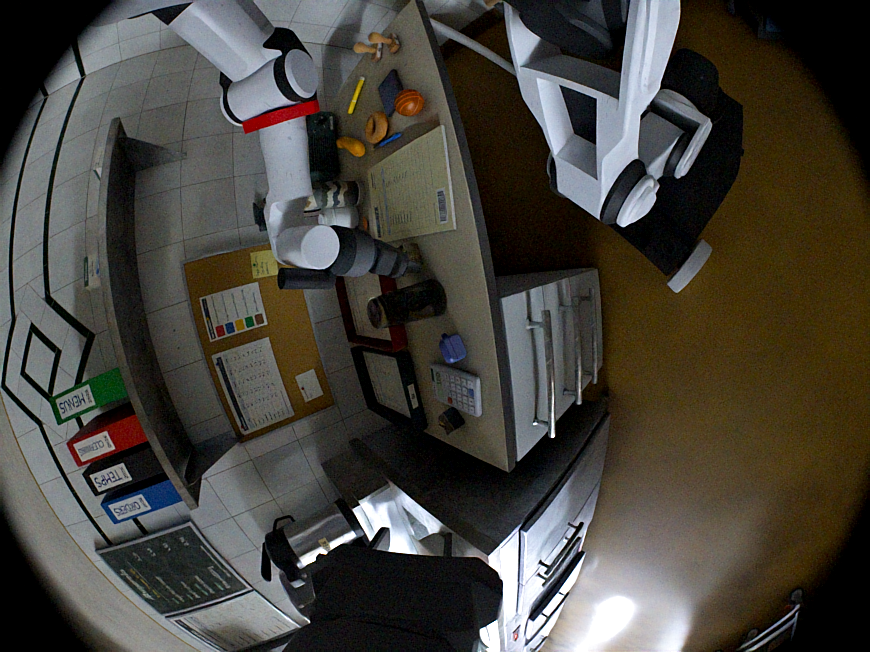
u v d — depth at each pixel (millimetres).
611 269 890
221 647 472
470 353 552
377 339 855
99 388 309
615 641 1091
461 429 656
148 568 398
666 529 839
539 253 1114
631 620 980
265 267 786
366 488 773
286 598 802
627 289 862
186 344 642
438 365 626
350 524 696
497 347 496
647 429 907
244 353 761
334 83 829
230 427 727
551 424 561
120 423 346
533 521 544
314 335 918
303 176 316
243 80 188
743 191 396
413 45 370
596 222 874
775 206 312
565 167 357
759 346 481
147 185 469
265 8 376
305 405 908
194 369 662
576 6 86
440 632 74
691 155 354
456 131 401
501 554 496
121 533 369
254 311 776
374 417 1114
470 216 445
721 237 522
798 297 318
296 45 182
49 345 255
